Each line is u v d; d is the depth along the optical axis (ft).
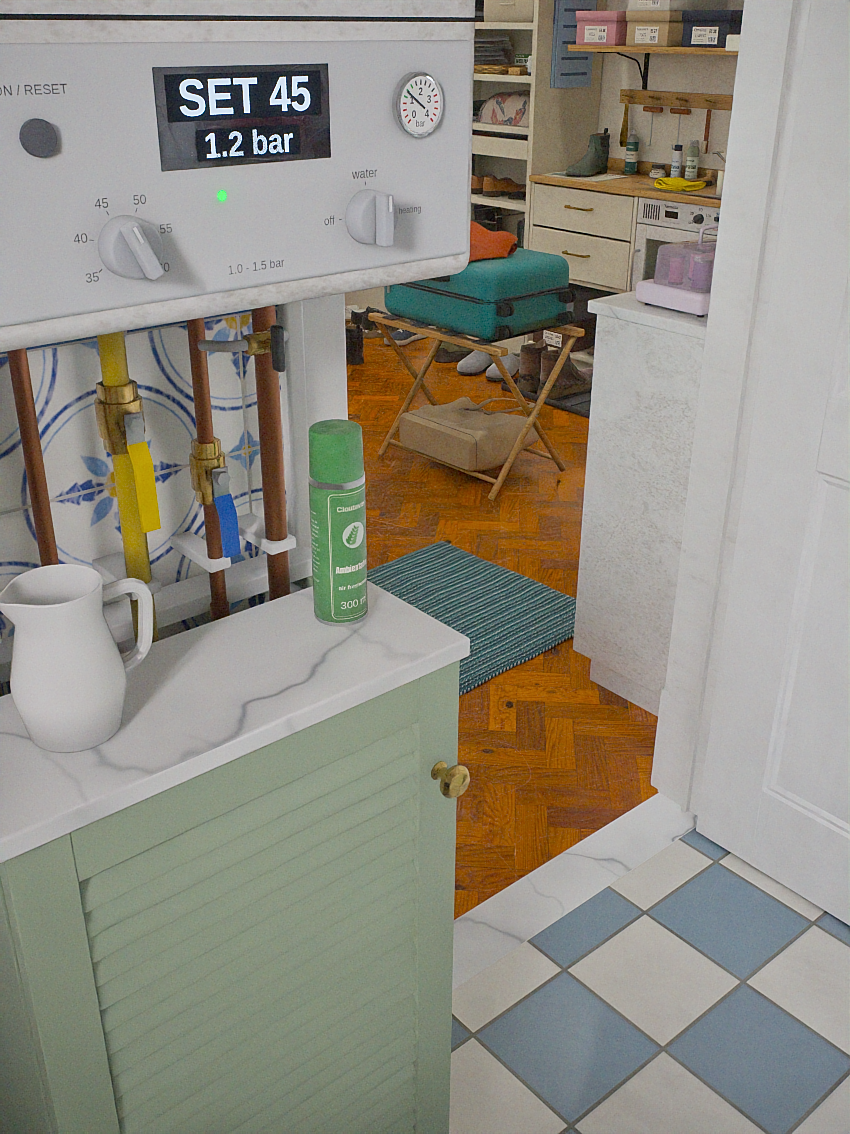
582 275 15.252
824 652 5.807
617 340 7.265
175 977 3.128
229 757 2.916
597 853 6.706
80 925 2.814
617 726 7.926
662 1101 5.167
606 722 7.970
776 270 5.374
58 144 2.027
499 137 16.915
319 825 3.315
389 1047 3.941
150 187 2.167
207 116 2.190
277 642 3.365
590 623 8.211
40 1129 3.169
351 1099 3.872
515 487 12.004
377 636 3.400
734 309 5.794
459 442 11.771
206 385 3.258
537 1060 5.369
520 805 7.121
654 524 7.461
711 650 6.562
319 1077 3.729
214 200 2.264
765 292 5.627
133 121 2.102
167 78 2.112
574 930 6.140
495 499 11.700
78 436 3.328
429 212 2.633
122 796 2.730
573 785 7.310
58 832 2.642
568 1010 5.642
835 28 4.832
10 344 2.113
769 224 5.505
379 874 3.550
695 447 6.258
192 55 2.133
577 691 8.339
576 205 14.992
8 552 3.307
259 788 3.063
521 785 7.308
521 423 12.111
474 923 6.181
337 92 2.365
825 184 5.063
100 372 3.305
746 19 5.317
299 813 3.237
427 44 2.472
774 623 5.965
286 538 3.636
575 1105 5.147
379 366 16.219
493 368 15.528
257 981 3.350
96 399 3.101
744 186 5.552
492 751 7.648
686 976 5.846
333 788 3.272
